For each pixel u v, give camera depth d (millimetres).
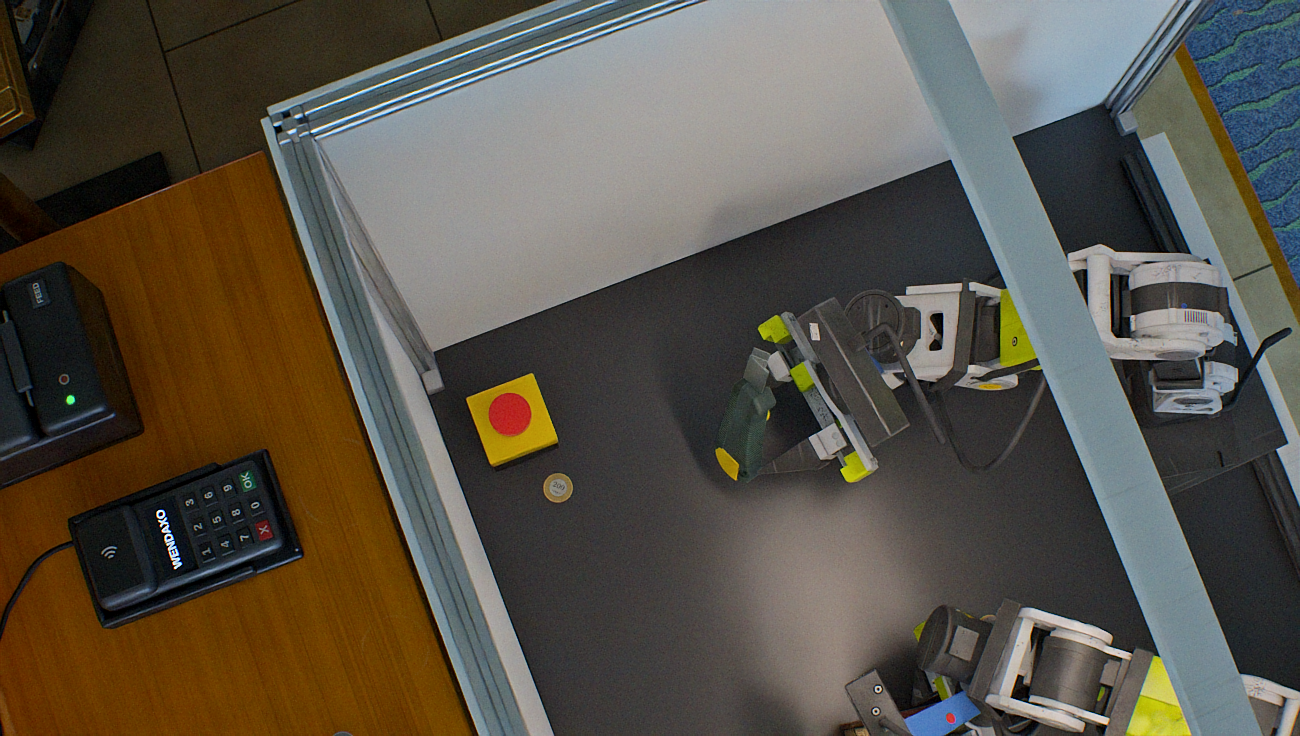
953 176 1747
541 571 1664
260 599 1448
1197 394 1521
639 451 1688
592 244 1557
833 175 1641
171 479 1436
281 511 1443
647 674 1645
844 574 1666
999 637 1361
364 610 1447
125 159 2488
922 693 1531
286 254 1509
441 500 976
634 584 1662
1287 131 2510
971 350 1493
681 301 1719
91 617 1443
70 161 2487
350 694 1433
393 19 2533
